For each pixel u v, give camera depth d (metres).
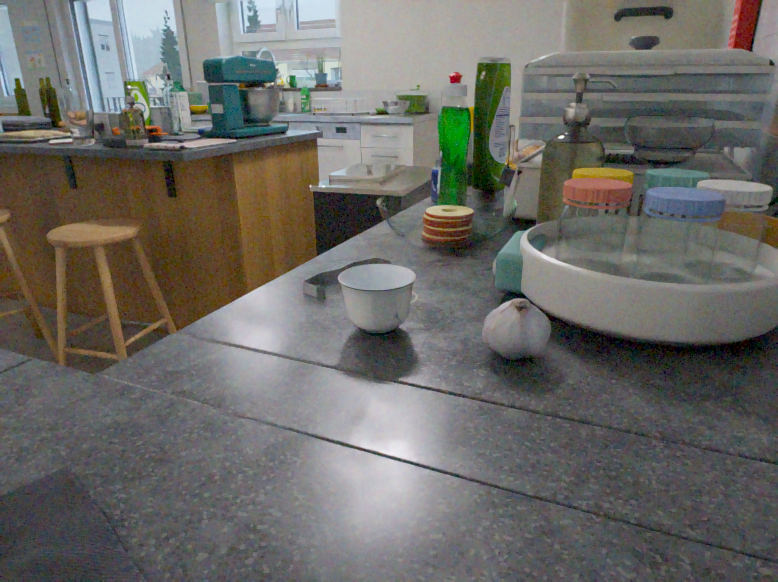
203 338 0.460
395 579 0.232
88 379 0.395
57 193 2.558
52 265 2.764
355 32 4.120
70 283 2.752
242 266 2.206
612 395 0.368
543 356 0.422
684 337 0.409
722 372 0.395
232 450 0.316
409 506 0.273
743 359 0.413
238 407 0.359
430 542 0.251
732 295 0.396
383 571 0.236
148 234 2.397
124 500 0.278
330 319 0.493
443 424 0.339
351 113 4.129
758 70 0.628
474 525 0.261
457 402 0.362
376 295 0.427
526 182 0.784
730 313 0.402
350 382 0.388
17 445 0.321
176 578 0.233
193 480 0.292
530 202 0.791
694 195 0.415
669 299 0.401
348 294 0.439
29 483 0.288
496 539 0.252
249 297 0.546
